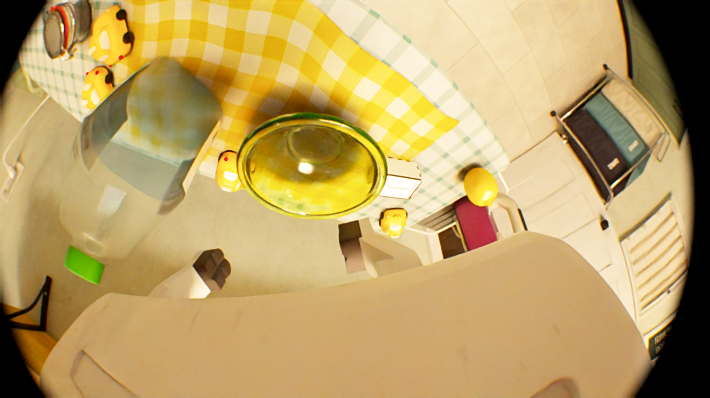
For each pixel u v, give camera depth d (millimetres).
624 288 356
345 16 156
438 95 229
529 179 1318
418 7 667
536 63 740
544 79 808
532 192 1272
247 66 196
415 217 493
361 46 184
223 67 191
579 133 782
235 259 420
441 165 339
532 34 598
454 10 642
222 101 230
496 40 716
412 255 60
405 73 209
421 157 325
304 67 204
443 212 509
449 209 497
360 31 170
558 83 785
